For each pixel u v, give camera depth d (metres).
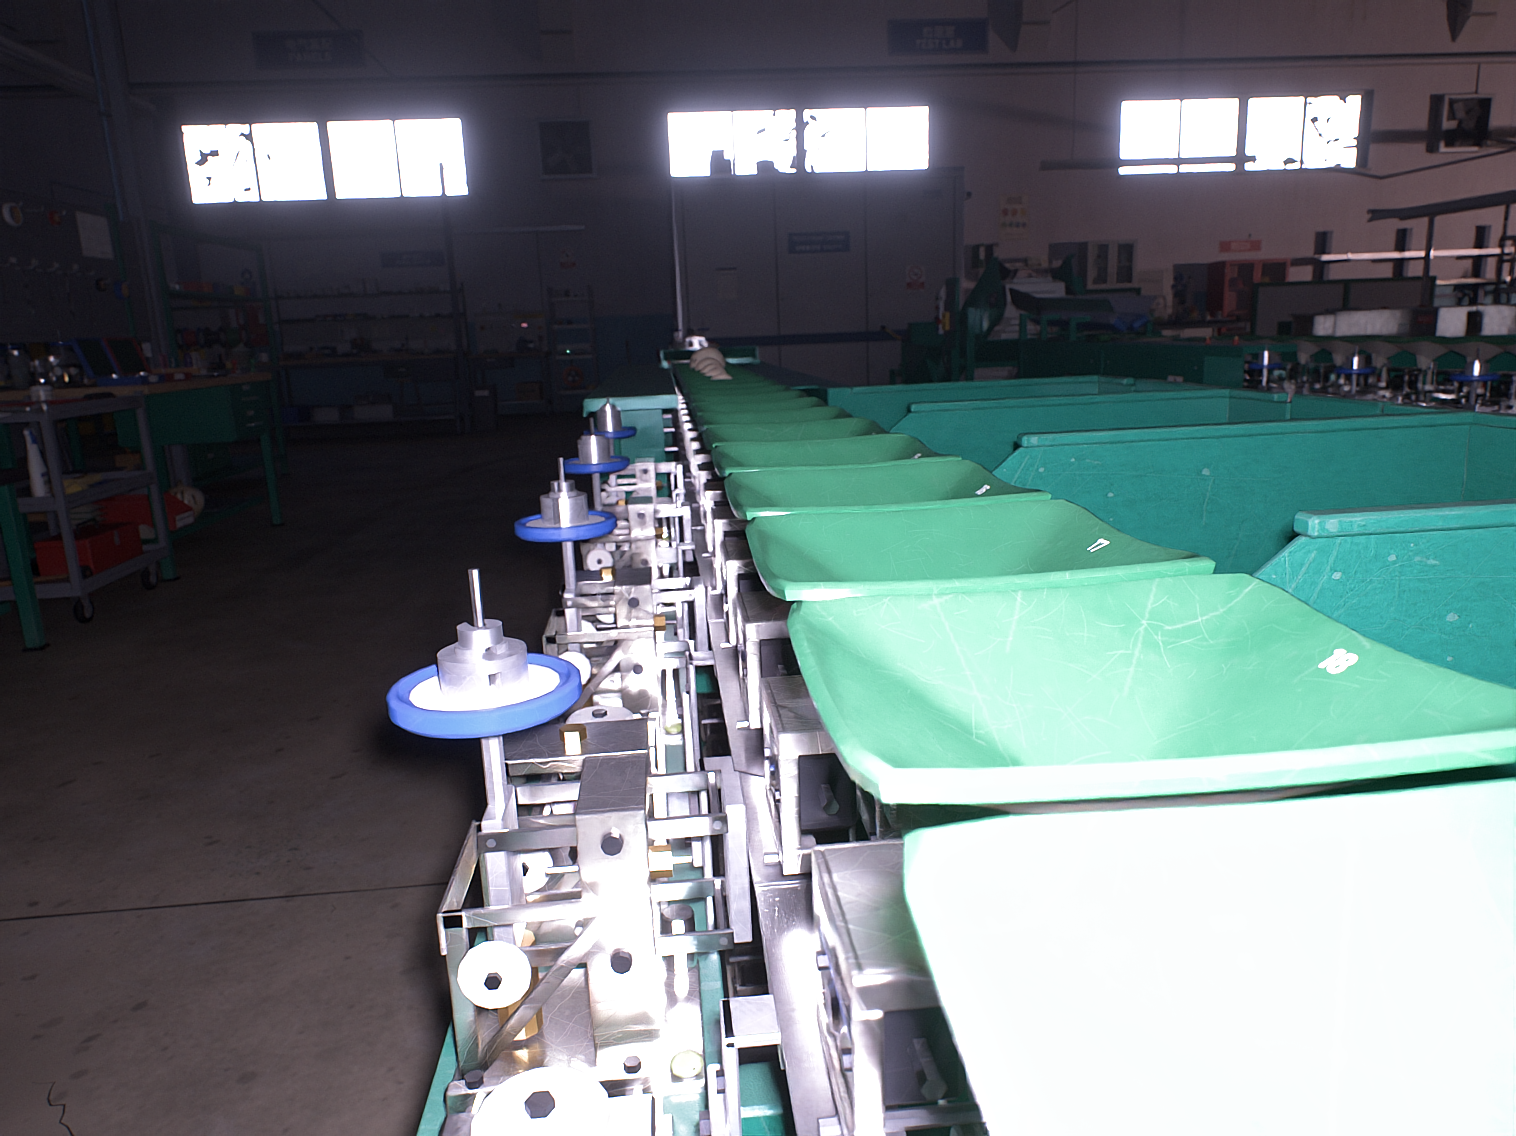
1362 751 0.218
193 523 5.034
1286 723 0.291
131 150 5.973
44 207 4.722
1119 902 0.182
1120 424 1.409
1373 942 0.179
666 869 0.504
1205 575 0.361
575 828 0.468
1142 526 0.987
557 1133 0.396
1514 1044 0.169
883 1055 0.268
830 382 1.980
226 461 7.379
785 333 10.501
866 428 0.987
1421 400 2.569
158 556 4.380
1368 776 0.218
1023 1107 0.129
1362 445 0.989
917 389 1.801
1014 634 0.345
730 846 0.491
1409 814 0.195
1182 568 0.382
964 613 0.350
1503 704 0.248
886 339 10.584
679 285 10.304
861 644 0.338
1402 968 0.177
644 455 2.022
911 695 0.320
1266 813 0.194
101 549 4.074
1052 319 4.705
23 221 4.697
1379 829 0.193
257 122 12.898
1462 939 0.180
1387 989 0.174
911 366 6.759
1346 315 7.093
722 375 2.043
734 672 0.742
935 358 6.394
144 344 6.206
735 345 10.461
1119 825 0.191
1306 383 2.944
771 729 0.496
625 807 0.472
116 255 5.493
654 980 0.487
